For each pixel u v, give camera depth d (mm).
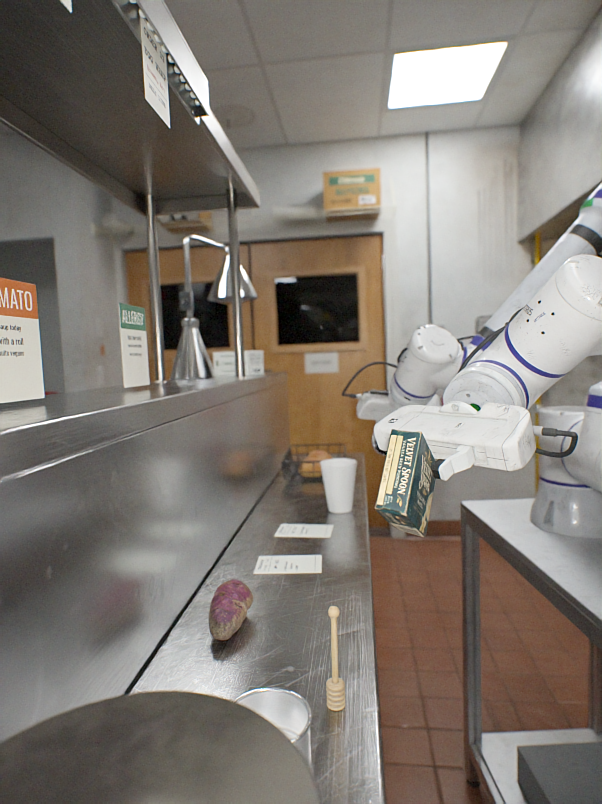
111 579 553
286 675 597
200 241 1498
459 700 1858
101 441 540
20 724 402
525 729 1704
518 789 1297
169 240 3546
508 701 1845
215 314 8808
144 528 641
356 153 3362
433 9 2120
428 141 3277
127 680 583
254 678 594
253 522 1169
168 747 306
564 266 587
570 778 1206
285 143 3387
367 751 477
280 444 1750
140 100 815
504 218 3286
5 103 790
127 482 598
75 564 485
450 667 2055
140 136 943
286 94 2753
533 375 653
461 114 3065
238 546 1020
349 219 3346
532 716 1763
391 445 522
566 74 2507
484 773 1363
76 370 3168
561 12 2171
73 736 317
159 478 693
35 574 426
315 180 3407
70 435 483
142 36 570
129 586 595
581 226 1101
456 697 1876
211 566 917
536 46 2406
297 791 270
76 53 686
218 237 3504
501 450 540
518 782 1311
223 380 1262
